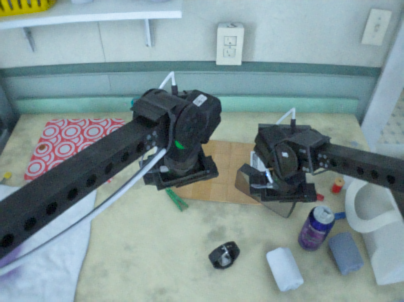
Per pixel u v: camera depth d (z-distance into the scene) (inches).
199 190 33.87
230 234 30.63
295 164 21.84
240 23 34.03
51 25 33.74
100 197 33.29
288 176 23.51
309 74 39.00
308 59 37.45
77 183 12.83
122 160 15.81
